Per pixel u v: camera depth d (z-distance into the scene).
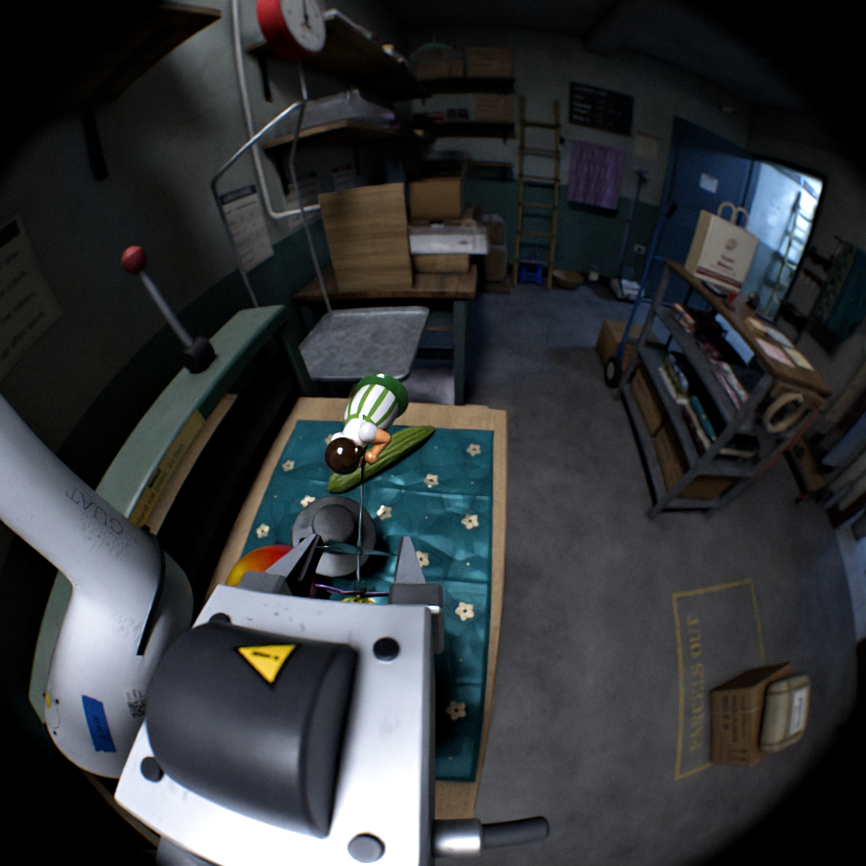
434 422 0.524
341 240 0.807
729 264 0.815
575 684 0.826
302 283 1.037
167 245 0.443
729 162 1.268
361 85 0.934
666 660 0.804
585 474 1.411
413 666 0.055
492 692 0.265
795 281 1.191
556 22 0.798
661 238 2.196
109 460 0.395
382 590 0.348
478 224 1.549
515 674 0.883
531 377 1.889
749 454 0.848
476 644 0.302
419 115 1.717
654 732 0.619
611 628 0.942
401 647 0.059
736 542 1.051
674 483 1.116
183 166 0.387
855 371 0.730
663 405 1.268
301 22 0.175
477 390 1.829
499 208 2.523
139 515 0.224
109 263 0.317
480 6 0.735
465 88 1.602
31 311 0.181
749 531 1.068
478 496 0.428
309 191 0.915
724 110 0.892
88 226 0.238
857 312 0.537
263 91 0.473
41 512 0.056
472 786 0.190
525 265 2.708
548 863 0.310
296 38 0.195
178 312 0.531
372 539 0.315
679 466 1.093
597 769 0.578
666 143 1.510
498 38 1.127
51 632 0.109
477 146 2.058
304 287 1.030
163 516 0.437
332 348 0.793
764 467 0.816
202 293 0.591
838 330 0.737
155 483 0.248
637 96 1.245
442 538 0.391
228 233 0.431
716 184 1.518
